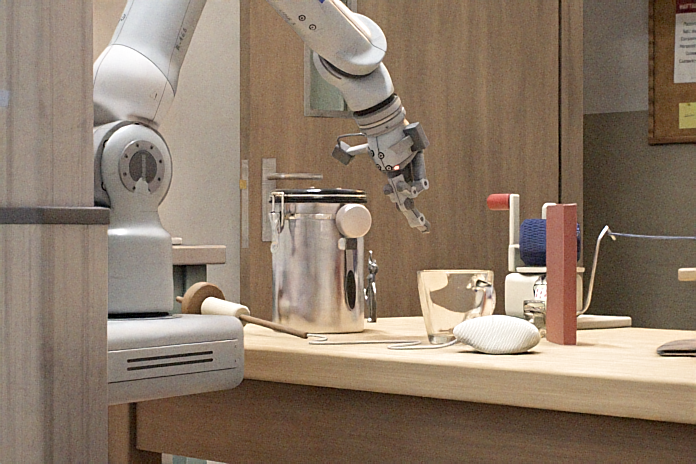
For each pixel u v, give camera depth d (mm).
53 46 1674
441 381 1853
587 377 1702
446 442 1908
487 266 4854
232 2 4650
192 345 1888
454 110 4773
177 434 2279
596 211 6849
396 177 2199
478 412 1872
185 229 4557
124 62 1913
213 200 4613
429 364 1866
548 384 1740
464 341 1953
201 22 4586
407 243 4666
